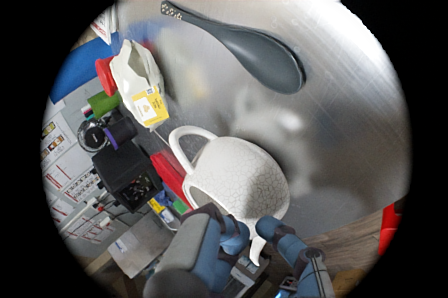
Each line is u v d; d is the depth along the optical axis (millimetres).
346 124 117
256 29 120
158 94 231
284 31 107
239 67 155
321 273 72
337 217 176
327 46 94
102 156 613
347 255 1406
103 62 269
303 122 145
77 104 596
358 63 86
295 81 118
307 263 83
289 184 204
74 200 885
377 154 108
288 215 244
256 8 107
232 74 166
